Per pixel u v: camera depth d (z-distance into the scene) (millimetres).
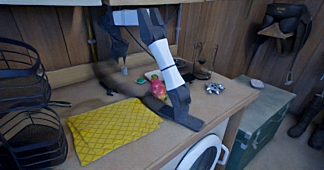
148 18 674
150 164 587
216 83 1077
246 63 2505
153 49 705
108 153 613
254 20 2096
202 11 1445
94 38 965
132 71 1142
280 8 1684
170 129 723
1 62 776
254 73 2576
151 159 602
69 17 855
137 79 1015
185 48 1499
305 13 1862
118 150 624
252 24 2108
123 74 1087
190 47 1539
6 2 541
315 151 1901
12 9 732
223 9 1619
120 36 905
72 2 636
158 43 685
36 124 650
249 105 1535
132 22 744
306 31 1899
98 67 1023
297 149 1899
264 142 1764
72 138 661
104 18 884
